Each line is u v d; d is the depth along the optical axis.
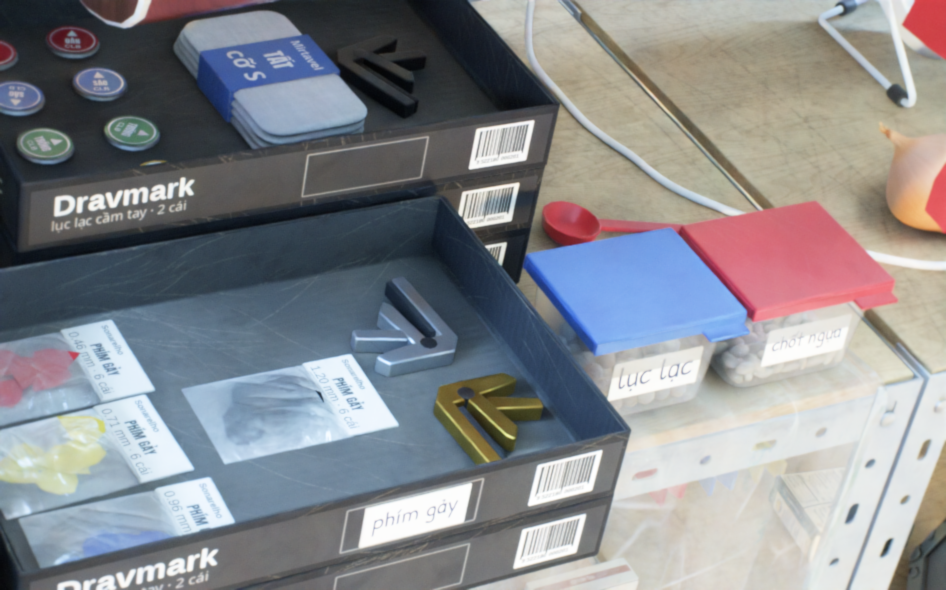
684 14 1.947
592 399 1.345
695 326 1.449
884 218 1.738
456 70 1.603
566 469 1.309
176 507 1.269
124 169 1.356
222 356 1.386
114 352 1.369
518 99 1.540
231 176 1.399
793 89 1.874
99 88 1.499
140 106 1.500
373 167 1.451
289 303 1.439
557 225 1.649
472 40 1.585
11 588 1.162
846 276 1.516
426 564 1.300
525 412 1.378
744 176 1.755
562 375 1.373
